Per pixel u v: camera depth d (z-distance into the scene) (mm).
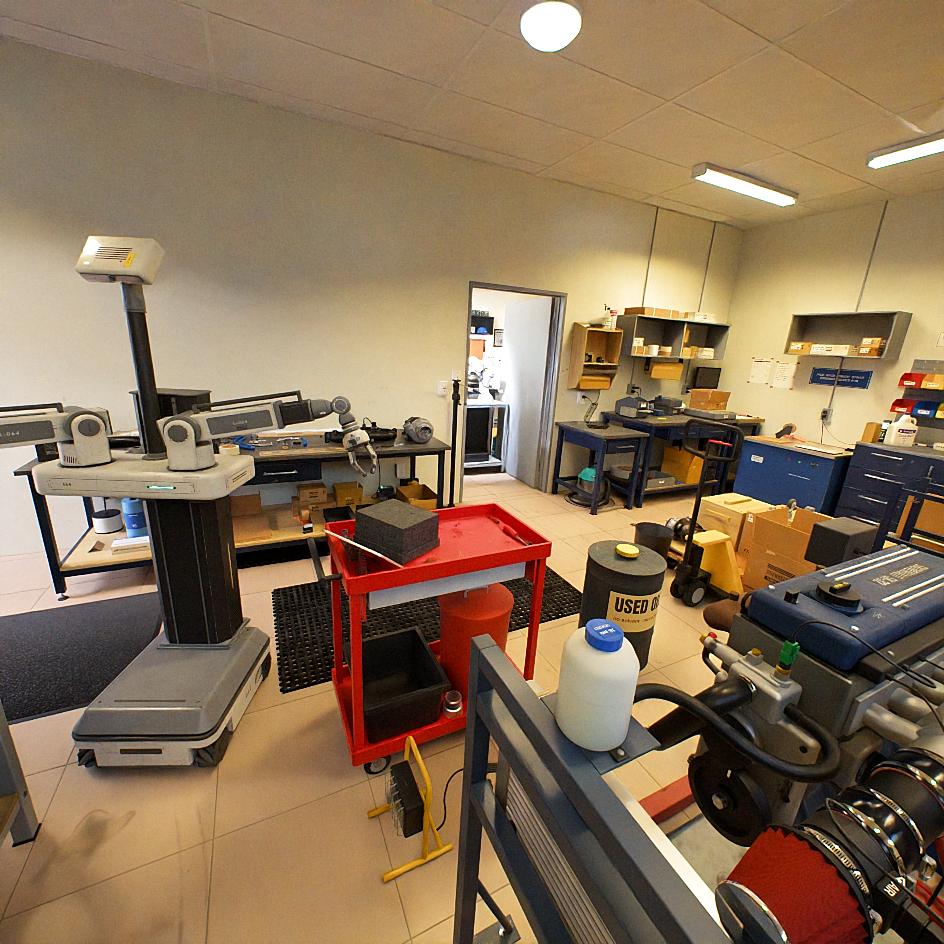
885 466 3754
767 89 2455
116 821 1425
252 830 1421
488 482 5149
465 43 2217
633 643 2148
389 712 1577
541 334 4627
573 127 2996
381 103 2827
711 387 5463
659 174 3698
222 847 1370
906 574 941
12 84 2423
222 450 2740
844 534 1330
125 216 2771
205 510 1690
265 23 2154
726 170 3509
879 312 3867
